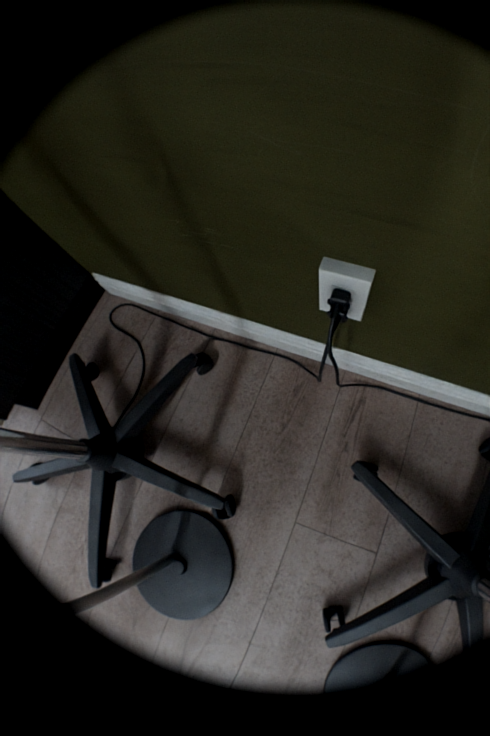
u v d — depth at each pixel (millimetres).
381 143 248
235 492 722
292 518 692
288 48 199
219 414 795
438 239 323
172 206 437
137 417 694
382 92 209
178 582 635
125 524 707
